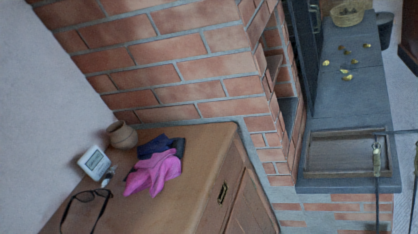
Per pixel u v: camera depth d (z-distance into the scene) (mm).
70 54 906
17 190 757
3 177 729
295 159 1184
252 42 787
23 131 777
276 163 1090
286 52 1171
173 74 882
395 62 2353
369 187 1088
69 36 854
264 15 899
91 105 976
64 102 888
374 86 1522
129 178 852
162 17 758
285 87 1287
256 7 830
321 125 1402
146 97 970
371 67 1658
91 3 765
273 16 1074
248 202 1084
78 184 912
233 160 980
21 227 761
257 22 834
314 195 1201
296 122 1236
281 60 1157
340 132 1298
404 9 2112
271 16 1076
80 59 907
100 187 874
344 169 1164
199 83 891
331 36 2066
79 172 923
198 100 946
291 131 1174
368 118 1357
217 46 791
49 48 853
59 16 810
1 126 731
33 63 809
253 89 869
